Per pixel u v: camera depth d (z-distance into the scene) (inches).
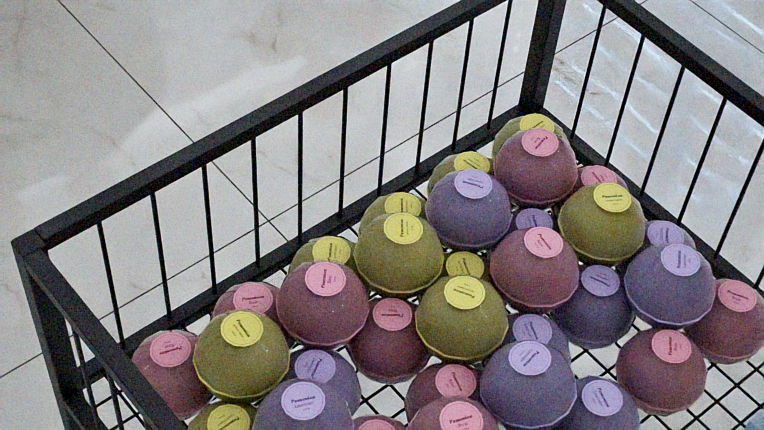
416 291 33.78
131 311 62.05
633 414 32.31
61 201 66.17
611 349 62.13
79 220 29.69
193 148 31.28
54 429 57.75
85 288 62.76
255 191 34.15
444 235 34.84
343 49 74.51
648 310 33.51
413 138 70.31
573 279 33.64
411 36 34.24
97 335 27.69
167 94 71.44
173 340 32.47
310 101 32.80
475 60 74.51
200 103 71.14
